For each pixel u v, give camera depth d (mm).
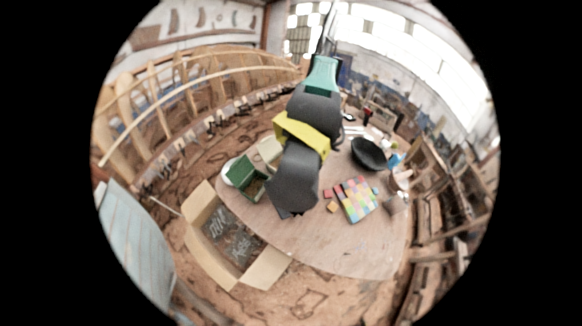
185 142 694
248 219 282
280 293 365
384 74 2112
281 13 1677
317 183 114
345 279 455
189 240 203
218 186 339
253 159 443
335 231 277
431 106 1287
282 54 3633
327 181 410
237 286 333
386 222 277
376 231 258
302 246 242
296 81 2427
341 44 2199
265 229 269
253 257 291
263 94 1481
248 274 190
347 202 333
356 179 403
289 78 2430
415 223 711
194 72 1851
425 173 840
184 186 919
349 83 3209
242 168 320
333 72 161
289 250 231
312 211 325
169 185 799
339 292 340
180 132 634
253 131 1827
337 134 139
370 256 191
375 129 820
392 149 641
